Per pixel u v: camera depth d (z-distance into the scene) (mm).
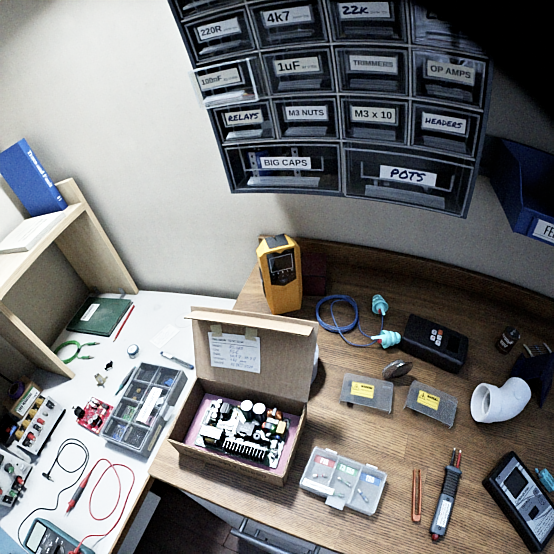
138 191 635
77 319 1002
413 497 339
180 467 477
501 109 162
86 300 1041
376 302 464
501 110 163
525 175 206
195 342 442
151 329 874
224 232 656
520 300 368
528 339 355
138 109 430
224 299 839
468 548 285
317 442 425
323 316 519
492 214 300
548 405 302
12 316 658
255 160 356
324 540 363
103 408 778
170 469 480
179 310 874
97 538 635
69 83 395
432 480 343
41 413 759
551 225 166
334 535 361
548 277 301
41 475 764
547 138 143
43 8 233
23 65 357
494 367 366
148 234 762
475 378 373
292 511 394
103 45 308
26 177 606
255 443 435
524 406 296
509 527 270
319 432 431
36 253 626
